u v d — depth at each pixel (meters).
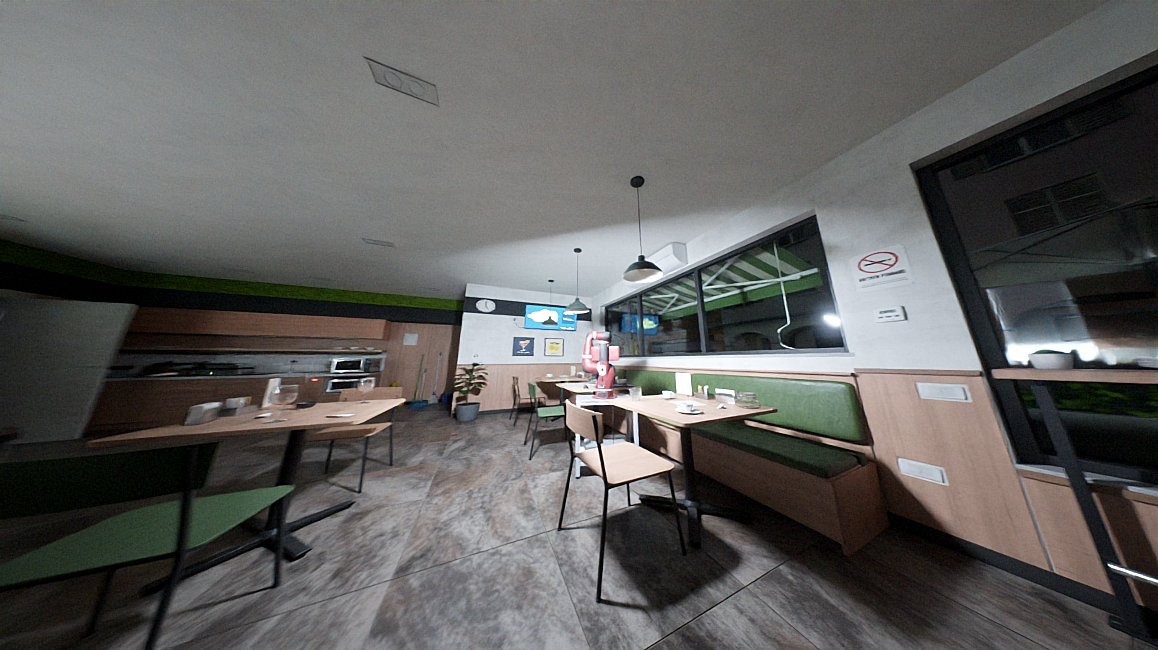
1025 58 0.999
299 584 0.895
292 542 1.062
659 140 1.409
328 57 1.018
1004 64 1.040
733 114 1.261
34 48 0.986
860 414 1.314
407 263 3.170
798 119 1.288
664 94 1.165
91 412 2.892
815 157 1.531
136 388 3.058
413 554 1.032
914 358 1.188
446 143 1.423
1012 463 0.947
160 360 3.547
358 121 1.291
